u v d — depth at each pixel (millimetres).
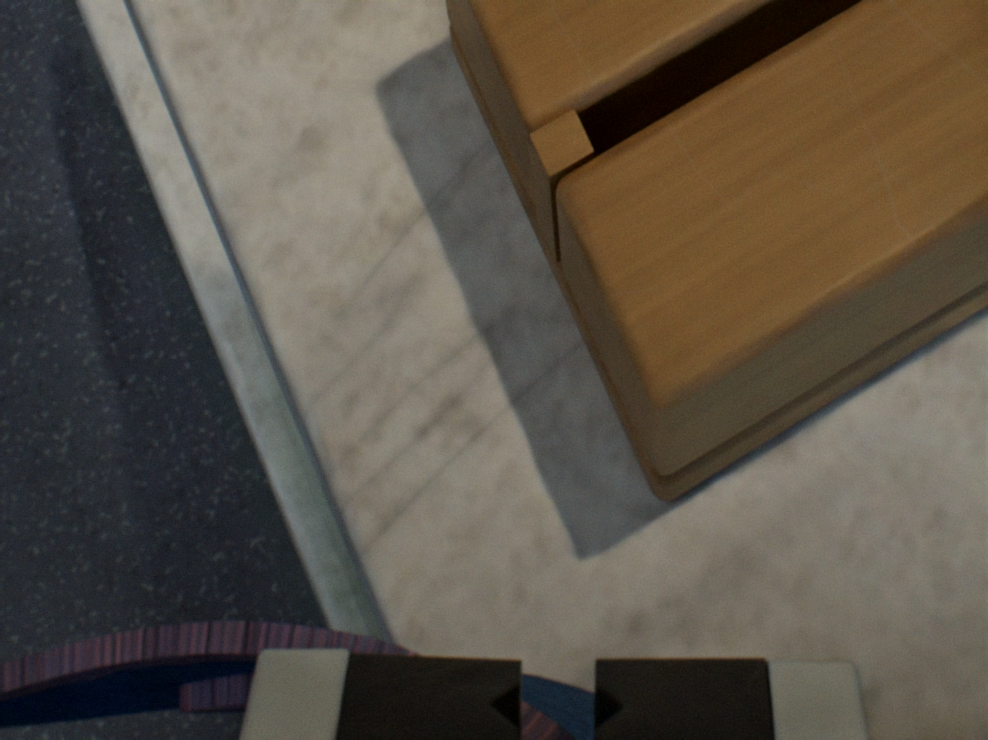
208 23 392
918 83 354
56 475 1443
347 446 370
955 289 362
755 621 361
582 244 348
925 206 348
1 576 1425
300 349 375
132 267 1483
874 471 368
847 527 365
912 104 353
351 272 379
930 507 366
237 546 1428
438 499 367
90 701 244
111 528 1433
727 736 155
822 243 347
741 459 369
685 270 346
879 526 365
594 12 358
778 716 157
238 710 235
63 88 1520
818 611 361
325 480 372
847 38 356
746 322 343
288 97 388
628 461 369
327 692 158
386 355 375
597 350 367
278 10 393
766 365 347
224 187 384
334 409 372
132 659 215
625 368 349
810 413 368
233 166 385
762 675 161
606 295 346
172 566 1425
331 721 155
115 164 1315
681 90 366
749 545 364
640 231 348
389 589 363
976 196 348
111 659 218
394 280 378
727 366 342
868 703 357
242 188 383
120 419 1453
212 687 230
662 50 357
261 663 161
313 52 390
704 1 359
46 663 226
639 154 351
